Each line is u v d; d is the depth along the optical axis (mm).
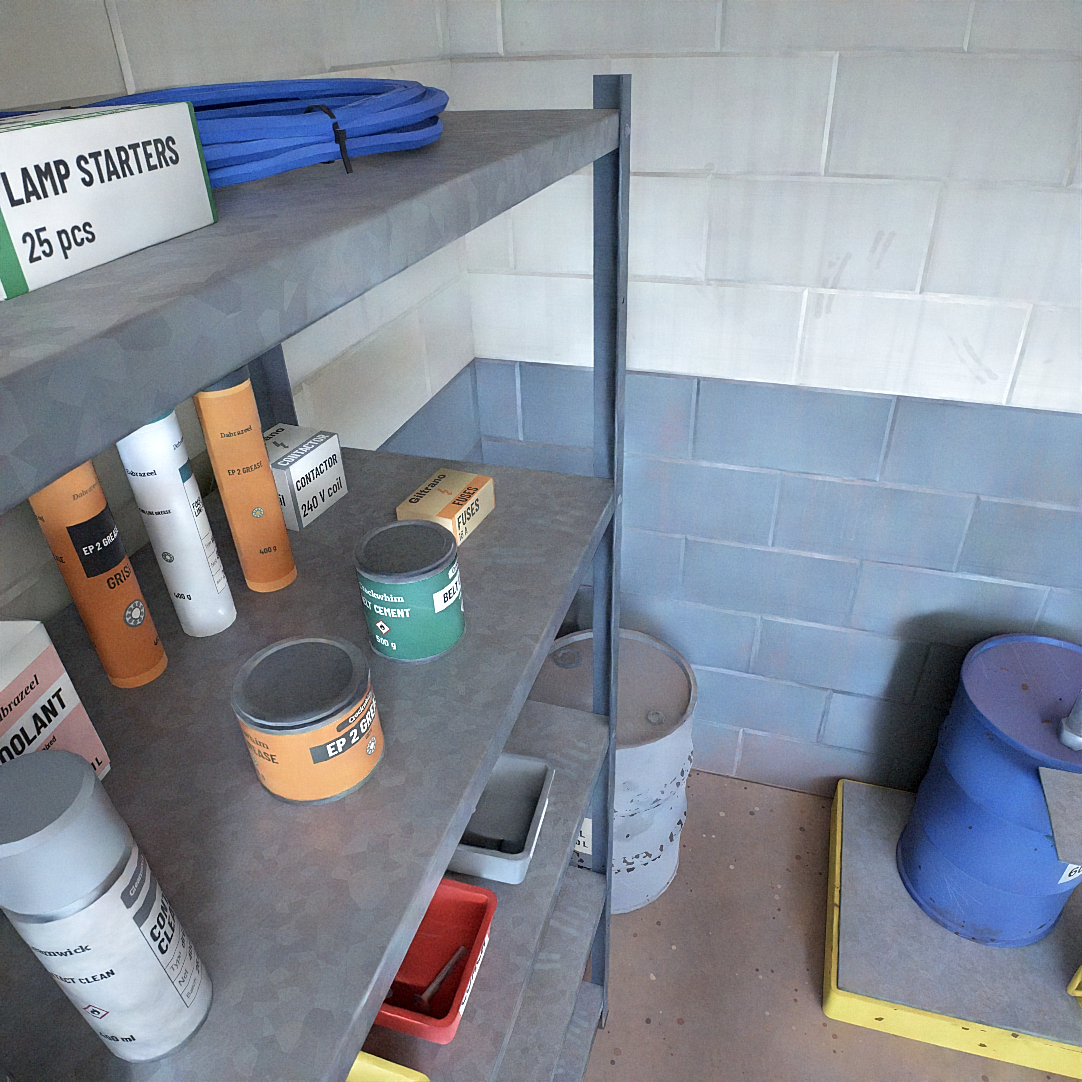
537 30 1400
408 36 1306
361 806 584
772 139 1380
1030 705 1512
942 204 1351
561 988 1270
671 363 1666
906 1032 1643
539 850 1019
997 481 1582
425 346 1549
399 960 508
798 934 1871
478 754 623
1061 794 1317
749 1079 1607
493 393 1837
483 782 627
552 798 1088
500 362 1790
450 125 673
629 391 1730
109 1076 428
